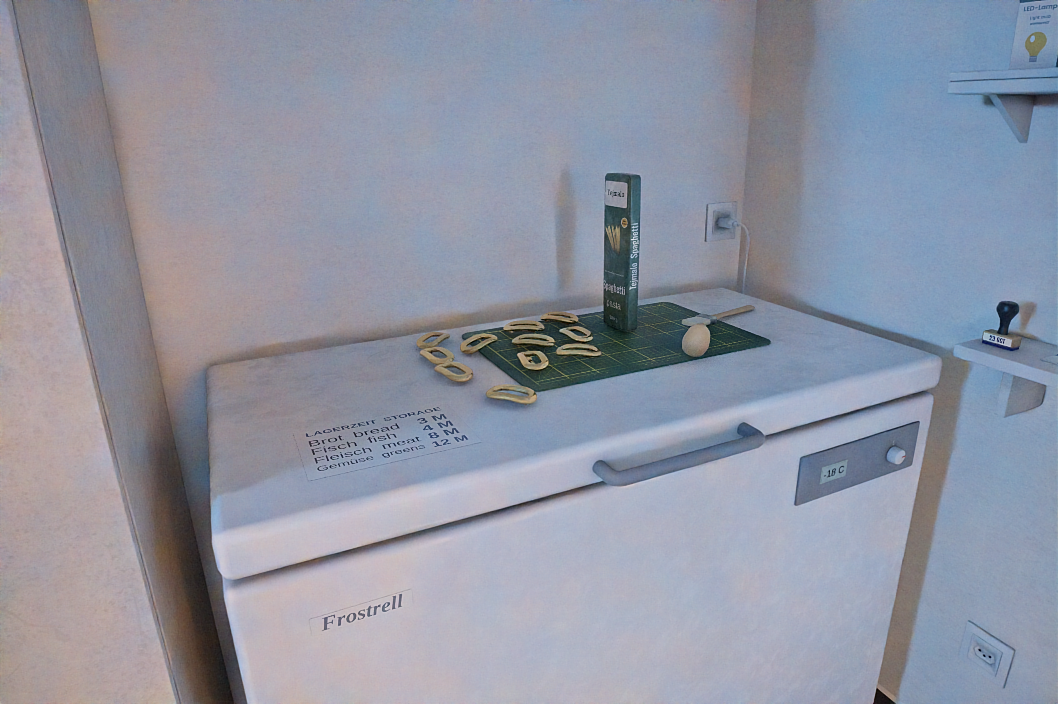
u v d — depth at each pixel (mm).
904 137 1169
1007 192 1027
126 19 966
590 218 1396
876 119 1213
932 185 1137
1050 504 1038
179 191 1060
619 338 1149
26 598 619
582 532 823
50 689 652
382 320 1266
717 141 1479
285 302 1180
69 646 649
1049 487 1036
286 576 675
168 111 1022
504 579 792
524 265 1361
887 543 1132
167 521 889
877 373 989
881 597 1174
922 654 1296
